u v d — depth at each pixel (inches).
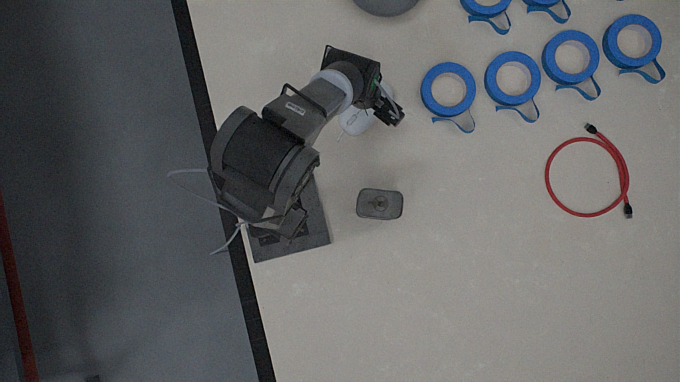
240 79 36.69
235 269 35.53
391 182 35.98
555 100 36.53
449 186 35.96
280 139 18.93
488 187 35.95
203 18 37.11
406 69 36.75
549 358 34.84
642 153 36.17
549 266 35.43
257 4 37.21
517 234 35.64
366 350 34.90
